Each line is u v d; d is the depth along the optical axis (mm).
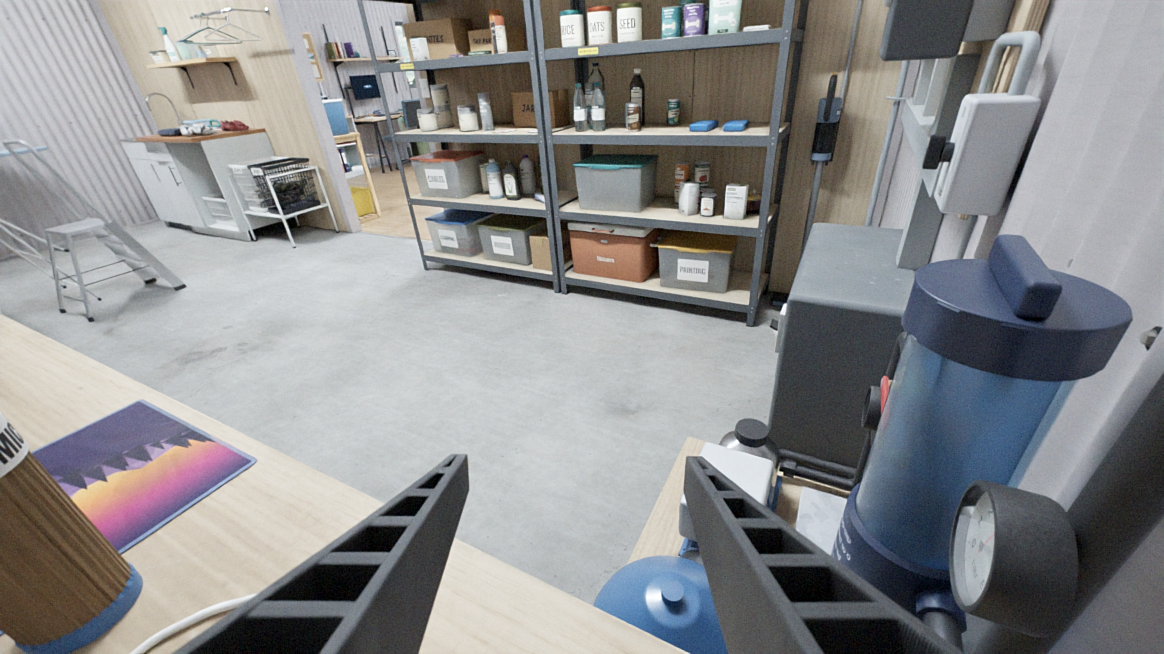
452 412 1942
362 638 56
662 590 501
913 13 707
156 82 4654
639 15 2089
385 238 4107
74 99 4491
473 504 1522
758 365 2100
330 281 3301
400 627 68
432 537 83
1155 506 184
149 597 348
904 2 706
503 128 2808
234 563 369
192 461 471
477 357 2304
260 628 57
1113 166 400
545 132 2458
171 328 2798
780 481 1014
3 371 657
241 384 2222
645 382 2041
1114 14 423
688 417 1826
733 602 75
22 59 4181
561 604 325
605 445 1720
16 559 284
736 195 2229
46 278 3729
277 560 369
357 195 4534
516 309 2737
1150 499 183
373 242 4028
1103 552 201
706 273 2454
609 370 2137
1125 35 416
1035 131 579
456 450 1745
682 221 2314
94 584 320
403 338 2517
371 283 3222
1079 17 521
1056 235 451
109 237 3178
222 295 3198
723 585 80
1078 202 429
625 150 2742
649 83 2509
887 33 733
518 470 1639
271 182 4024
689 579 526
